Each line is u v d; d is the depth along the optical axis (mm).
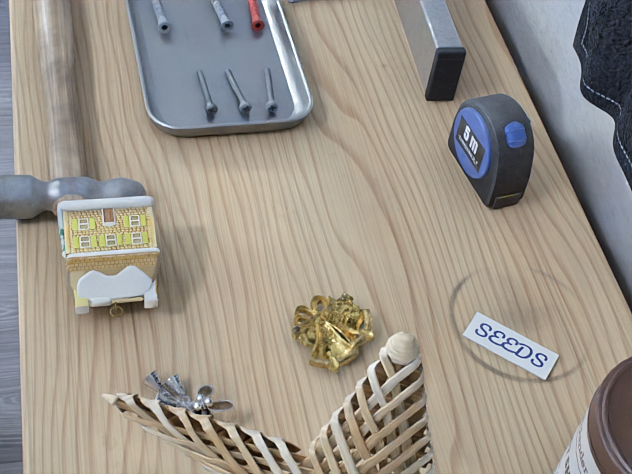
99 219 724
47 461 651
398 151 865
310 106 862
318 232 798
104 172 809
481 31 981
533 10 964
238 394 698
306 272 771
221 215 796
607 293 795
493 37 977
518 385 731
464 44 965
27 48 888
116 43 906
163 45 907
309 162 844
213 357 714
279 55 918
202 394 676
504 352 745
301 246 787
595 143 869
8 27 1851
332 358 717
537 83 966
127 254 709
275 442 495
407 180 845
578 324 772
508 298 780
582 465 609
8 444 1344
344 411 465
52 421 669
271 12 951
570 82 904
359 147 862
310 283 765
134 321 725
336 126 875
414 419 469
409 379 450
